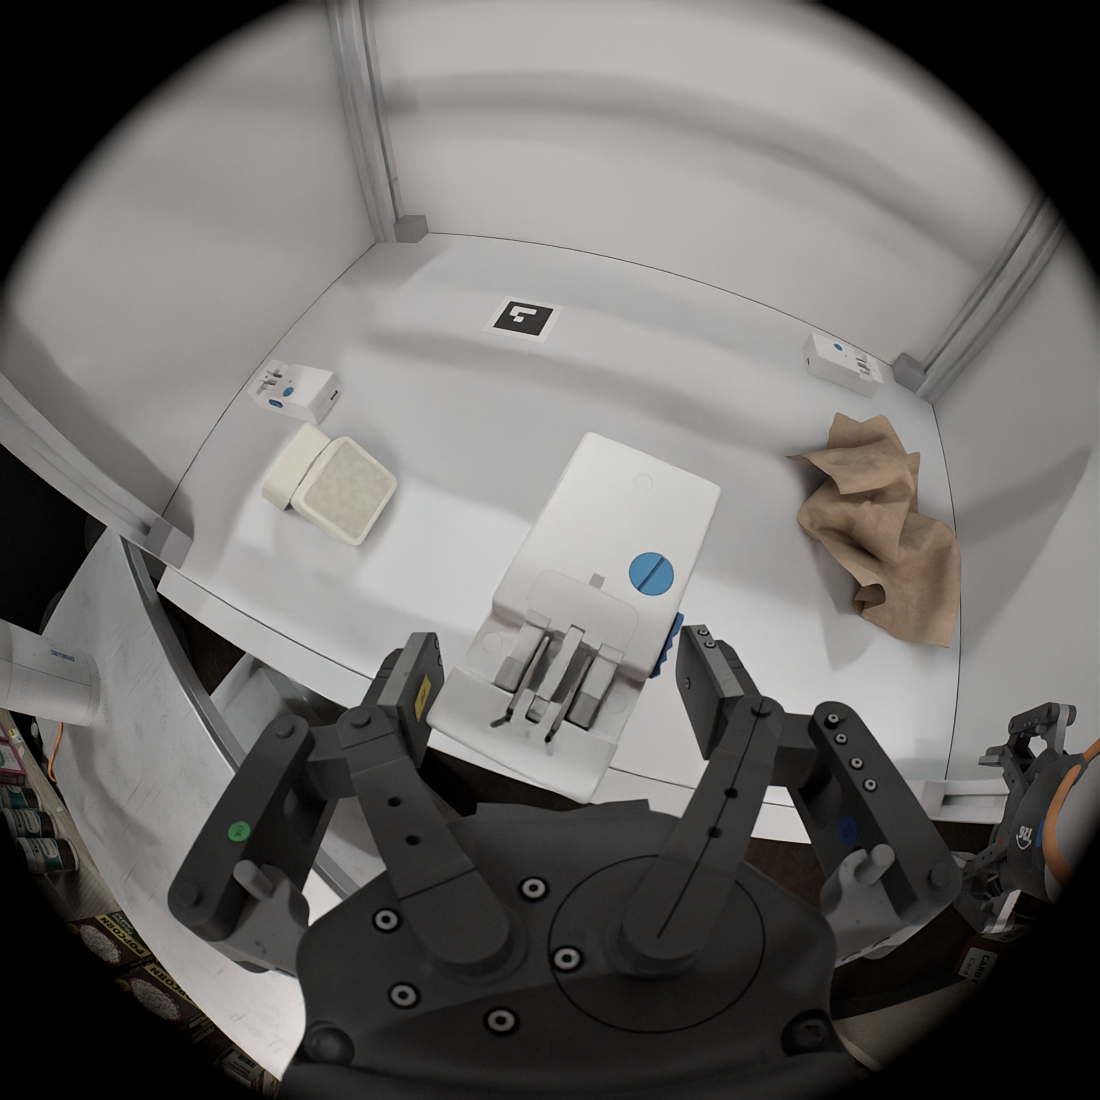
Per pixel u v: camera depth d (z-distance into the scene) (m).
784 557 0.373
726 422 0.427
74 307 0.170
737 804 0.061
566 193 0.457
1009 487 0.299
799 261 0.429
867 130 0.221
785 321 0.504
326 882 0.270
